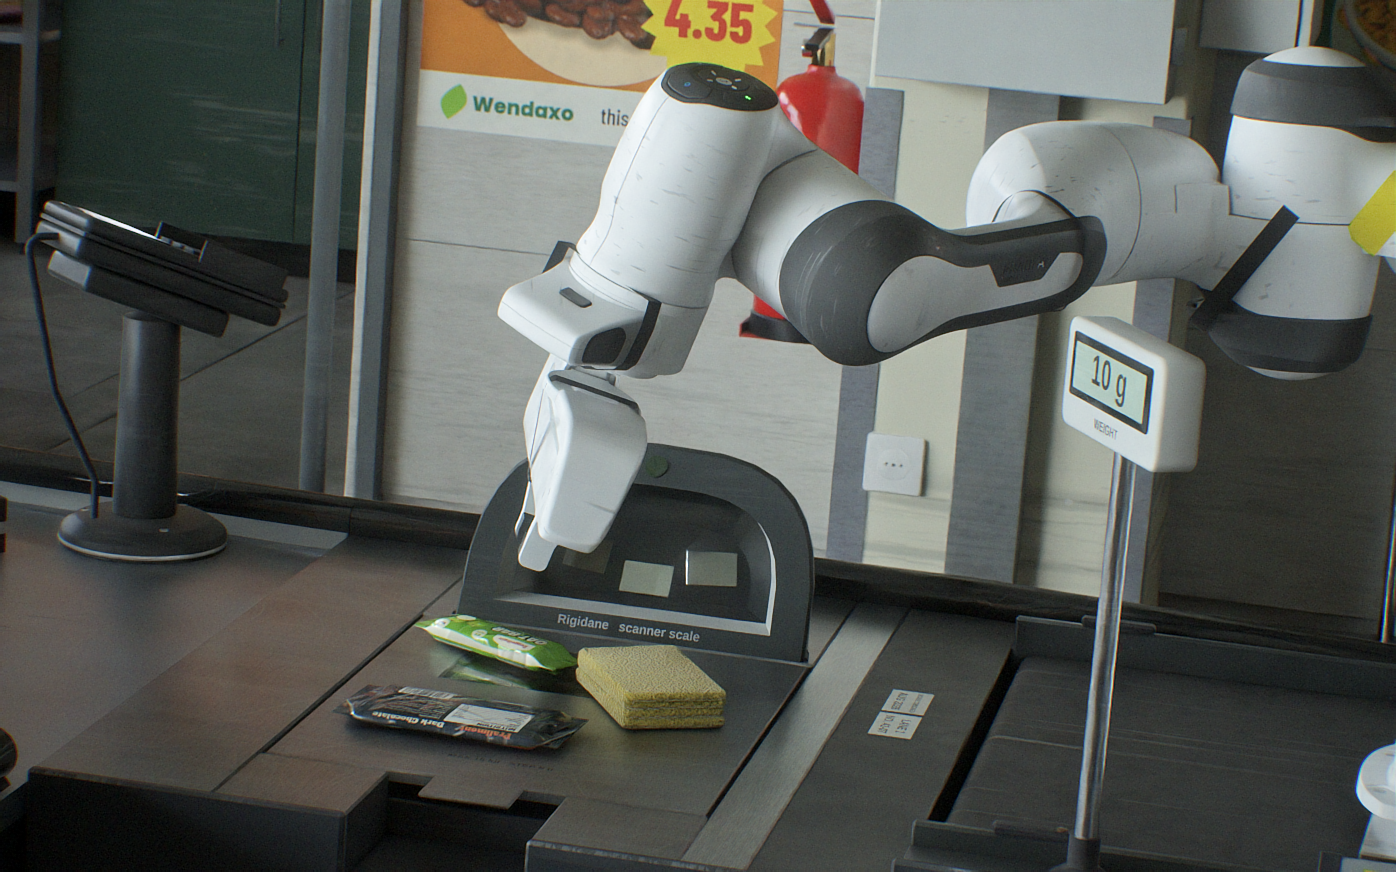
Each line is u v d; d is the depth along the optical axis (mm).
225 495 2670
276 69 8154
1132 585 4958
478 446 5696
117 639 2369
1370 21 5265
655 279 2075
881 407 4987
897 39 4746
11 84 8877
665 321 2085
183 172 8253
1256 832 2125
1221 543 5471
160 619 2424
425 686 2287
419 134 5613
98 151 8287
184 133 8233
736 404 5591
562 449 2054
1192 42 4795
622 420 2089
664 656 2314
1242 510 5454
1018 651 2474
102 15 8218
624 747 2194
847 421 4998
